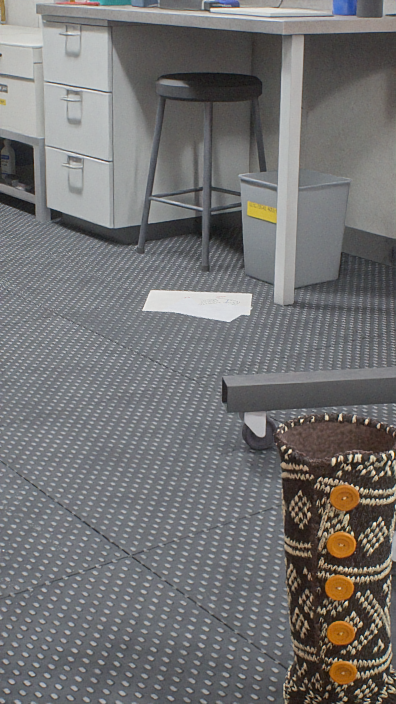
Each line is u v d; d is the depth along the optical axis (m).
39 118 4.155
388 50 3.531
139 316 3.138
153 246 3.904
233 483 2.144
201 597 1.759
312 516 1.304
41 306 3.219
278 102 3.990
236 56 3.987
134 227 3.937
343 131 3.756
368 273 3.600
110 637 1.651
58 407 2.497
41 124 4.166
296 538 1.341
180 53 3.846
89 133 3.862
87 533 1.951
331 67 3.746
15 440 2.323
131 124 3.807
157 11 3.398
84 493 2.097
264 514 2.026
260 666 1.587
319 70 3.794
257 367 2.757
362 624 1.345
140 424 2.411
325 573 1.324
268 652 1.620
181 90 3.498
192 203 4.044
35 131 4.166
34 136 4.179
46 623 1.684
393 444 1.337
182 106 3.909
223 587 1.788
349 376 2.269
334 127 3.787
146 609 1.724
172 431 2.377
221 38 3.929
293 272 3.238
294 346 2.910
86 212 3.972
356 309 3.226
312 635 1.367
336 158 3.806
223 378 2.251
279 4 3.765
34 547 1.902
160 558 1.873
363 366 2.772
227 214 4.165
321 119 3.830
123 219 3.889
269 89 4.015
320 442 1.384
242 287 3.428
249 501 2.074
